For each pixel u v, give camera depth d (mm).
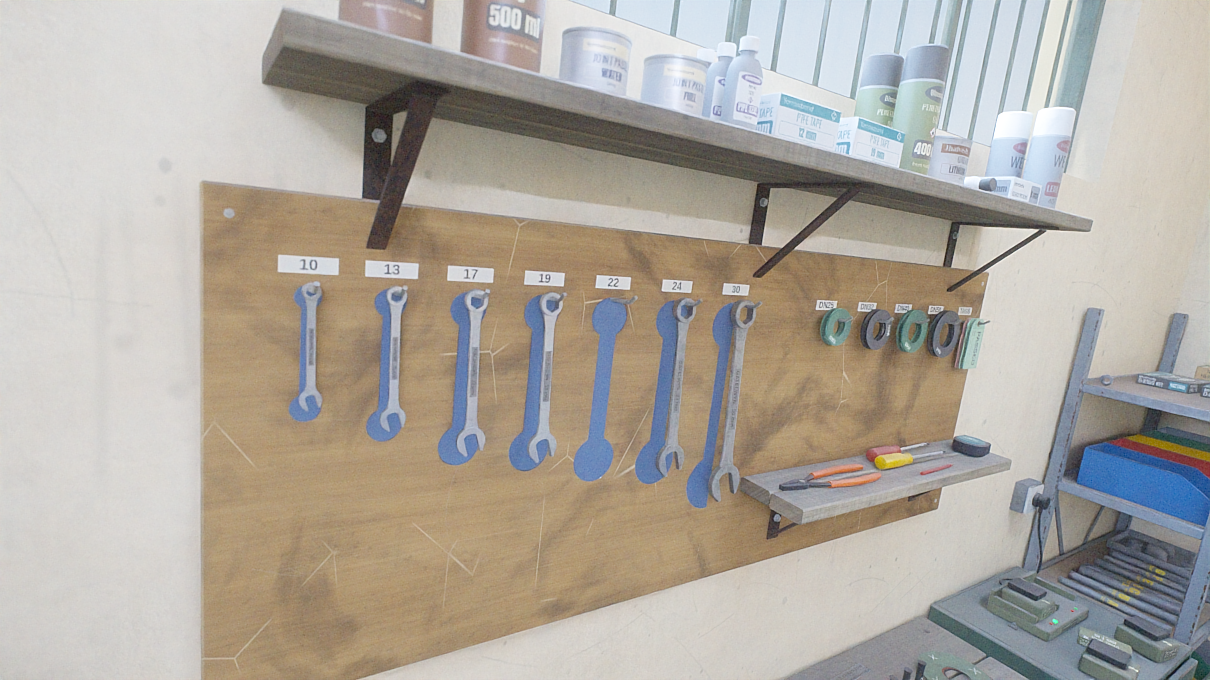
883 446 1292
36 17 526
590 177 850
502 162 777
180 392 639
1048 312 1732
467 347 781
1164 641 1544
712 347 1018
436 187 739
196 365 642
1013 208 1066
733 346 1044
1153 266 2108
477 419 811
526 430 854
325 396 700
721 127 678
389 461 757
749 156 736
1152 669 1498
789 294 1095
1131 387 1874
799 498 1043
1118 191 1822
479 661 915
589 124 639
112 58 558
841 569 1414
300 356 677
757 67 732
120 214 584
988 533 1818
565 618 966
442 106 632
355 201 676
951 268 1372
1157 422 2348
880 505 1413
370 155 686
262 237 634
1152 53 1755
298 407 687
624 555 1006
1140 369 2253
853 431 1292
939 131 1272
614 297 890
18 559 595
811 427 1210
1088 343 1844
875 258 1242
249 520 683
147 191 591
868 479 1142
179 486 656
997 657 1537
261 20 612
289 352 671
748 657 1286
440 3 699
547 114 609
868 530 1443
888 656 1468
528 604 919
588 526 952
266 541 698
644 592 1049
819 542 1308
